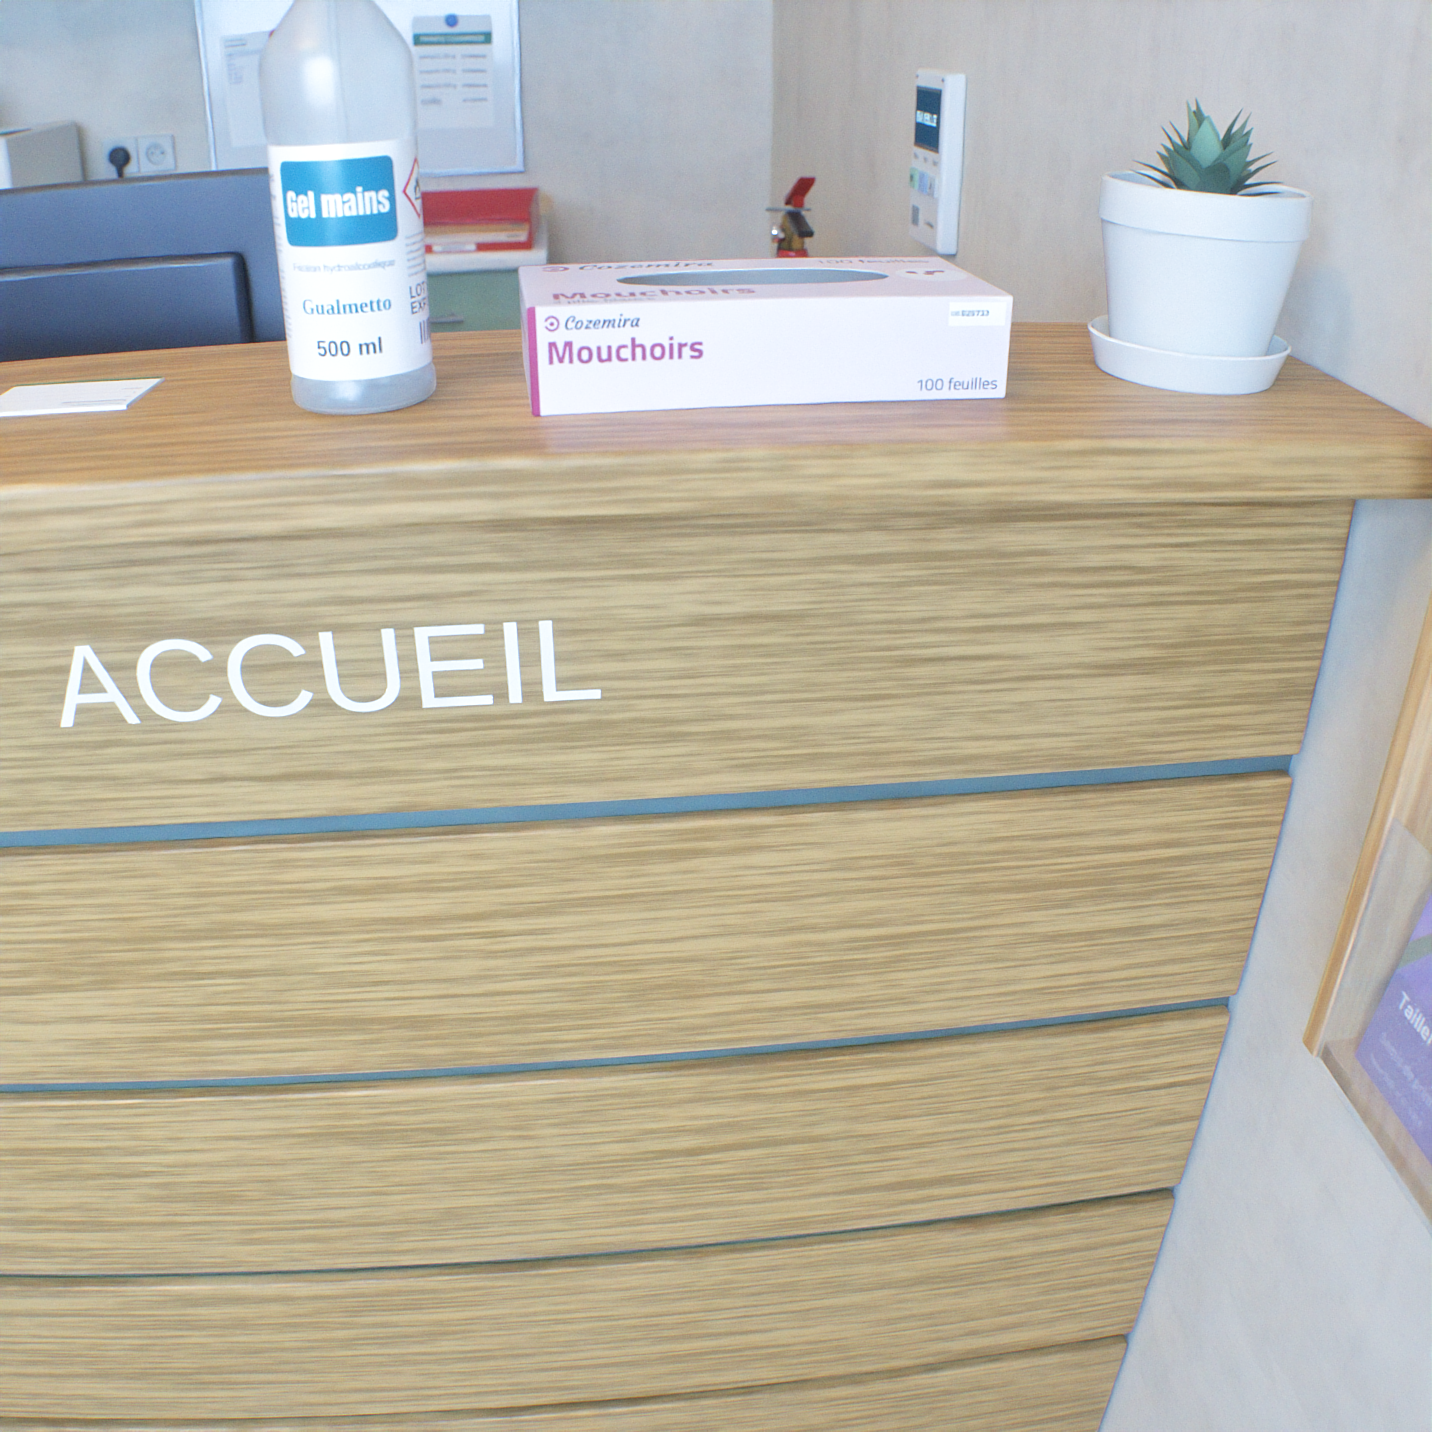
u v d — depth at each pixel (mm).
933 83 1320
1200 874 782
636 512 552
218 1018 742
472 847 707
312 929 720
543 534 628
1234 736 736
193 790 670
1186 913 796
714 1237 883
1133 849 765
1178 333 634
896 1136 856
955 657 688
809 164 2122
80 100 2266
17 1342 867
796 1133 843
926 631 679
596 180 2474
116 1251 828
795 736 699
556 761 688
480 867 714
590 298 579
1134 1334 1021
